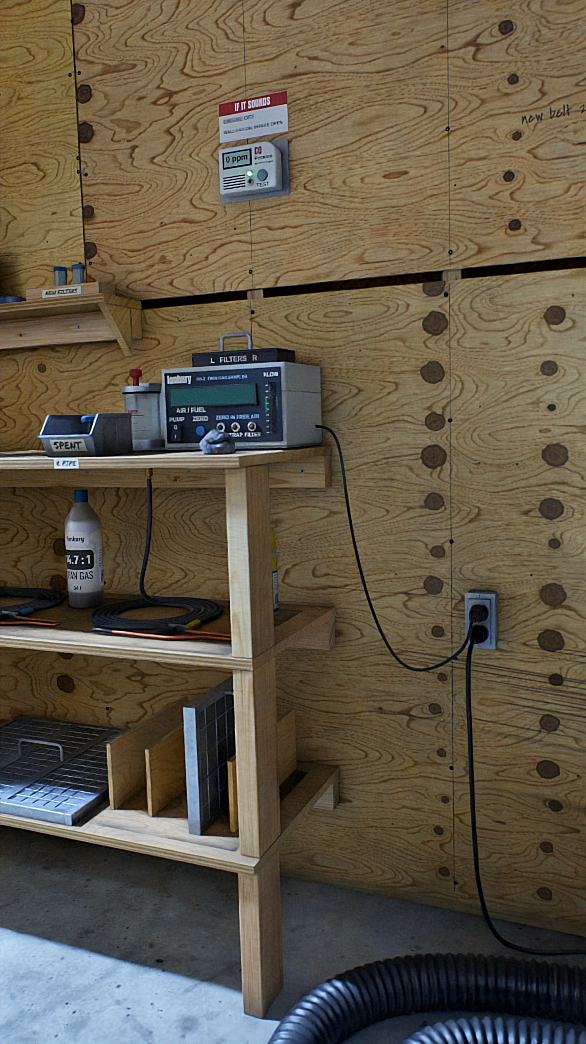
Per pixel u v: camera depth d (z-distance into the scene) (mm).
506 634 1578
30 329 1880
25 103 1863
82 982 1510
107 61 1771
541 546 1534
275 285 1680
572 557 1515
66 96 1820
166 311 1784
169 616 1666
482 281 1522
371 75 1558
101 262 1833
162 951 1592
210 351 1754
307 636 1697
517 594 1561
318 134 1610
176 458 1330
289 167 1640
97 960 1571
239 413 1514
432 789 1670
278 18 1615
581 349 1470
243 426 1513
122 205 1796
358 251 1605
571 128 1435
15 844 2021
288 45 1614
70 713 2009
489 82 1479
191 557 1828
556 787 1573
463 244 1528
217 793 1524
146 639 1491
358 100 1573
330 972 1516
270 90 1638
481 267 1666
